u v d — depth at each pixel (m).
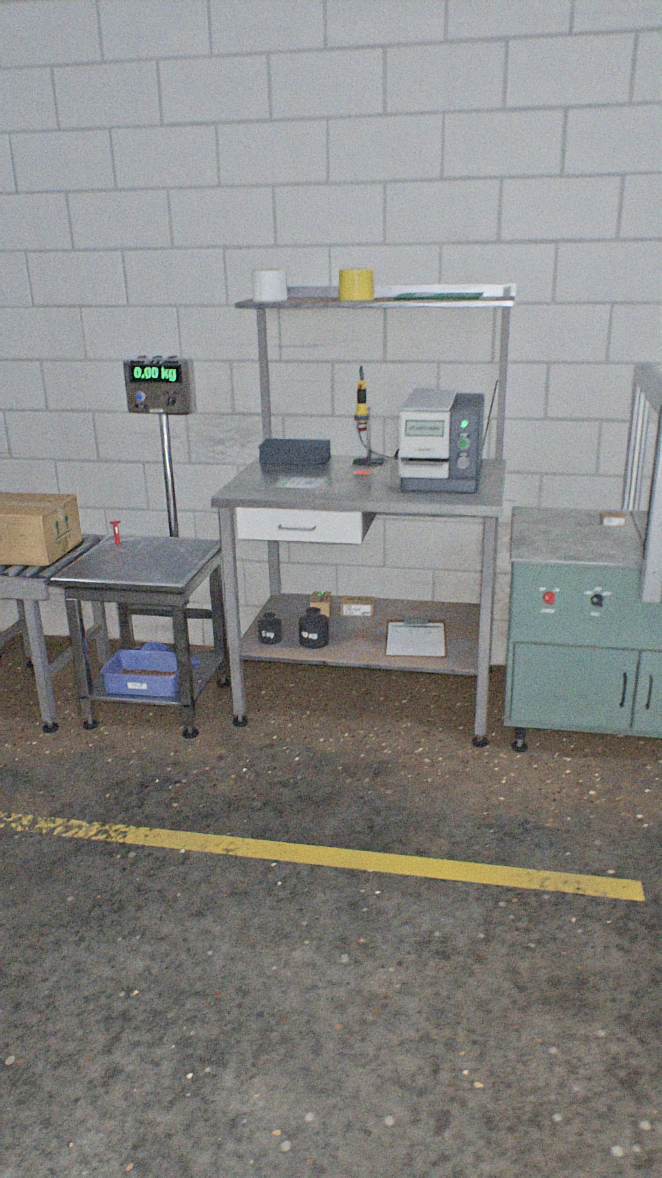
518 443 3.440
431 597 3.748
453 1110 1.884
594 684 2.967
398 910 2.443
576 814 2.826
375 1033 2.069
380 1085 1.943
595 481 3.438
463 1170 1.764
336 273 3.336
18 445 3.853
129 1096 1.931
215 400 3.609
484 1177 1.750
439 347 3.364
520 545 2.958
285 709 3.487
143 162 3.323
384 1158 1.790
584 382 3.310
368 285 3.150
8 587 3.168
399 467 3.043
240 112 3.196
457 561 3.665
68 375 3.691
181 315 3.508
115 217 3.416
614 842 2.694
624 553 2.865
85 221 3.444
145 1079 1.969
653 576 2.707
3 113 3.354
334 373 3.476
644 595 2.734
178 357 3.330
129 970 2.262
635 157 3.012
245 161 3.253
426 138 3.112
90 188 3.395
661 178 3.020
